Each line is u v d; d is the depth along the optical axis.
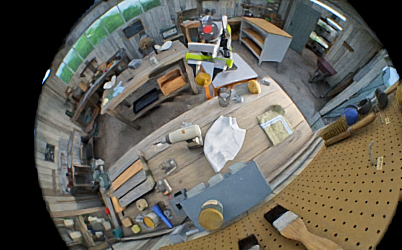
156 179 0.544
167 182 0.537
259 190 0.340
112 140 1.504
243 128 0.625
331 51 1.210
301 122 0.643
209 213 0.230
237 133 0.610
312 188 0.210
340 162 0.183
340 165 0.174
